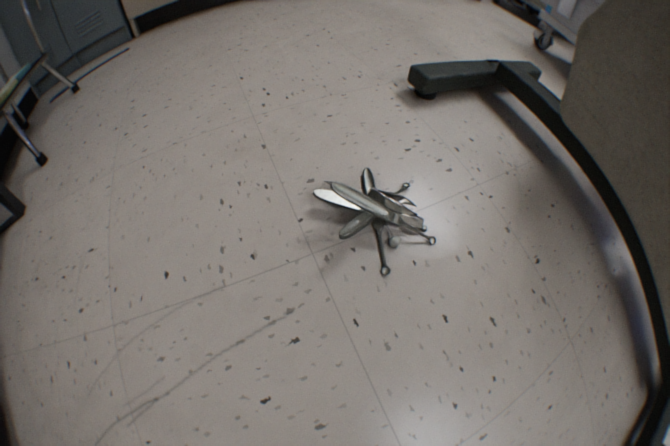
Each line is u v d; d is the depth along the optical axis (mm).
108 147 469
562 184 400
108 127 506
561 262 321
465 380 256
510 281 314
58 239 358
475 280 318
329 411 250
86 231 366
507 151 438
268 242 353
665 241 146
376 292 317
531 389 235
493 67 496
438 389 255
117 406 236
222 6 920
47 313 288
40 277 319
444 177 404
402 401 251
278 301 314
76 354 263
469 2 1094
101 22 667
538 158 433
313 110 487
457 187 394
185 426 235
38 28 460
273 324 300
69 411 214
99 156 457
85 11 575
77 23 592
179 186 405
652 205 175
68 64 730
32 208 399
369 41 655
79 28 620
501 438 209
